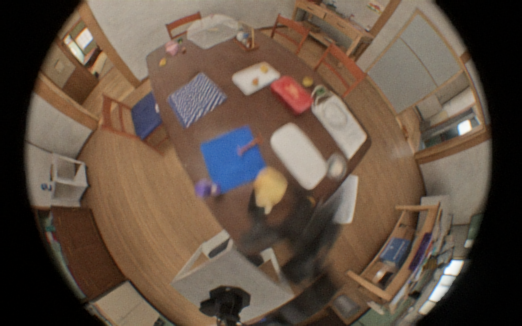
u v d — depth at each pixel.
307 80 0.632
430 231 0.394
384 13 0.581
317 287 0.096
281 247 1.085
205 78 0.568
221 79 0.599
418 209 0.793
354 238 1.133
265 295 0.408
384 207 1.252
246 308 0.371
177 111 0.530
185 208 1.104
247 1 1.165
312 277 0.136
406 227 0.960
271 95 0.594
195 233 1.052
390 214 1.230
